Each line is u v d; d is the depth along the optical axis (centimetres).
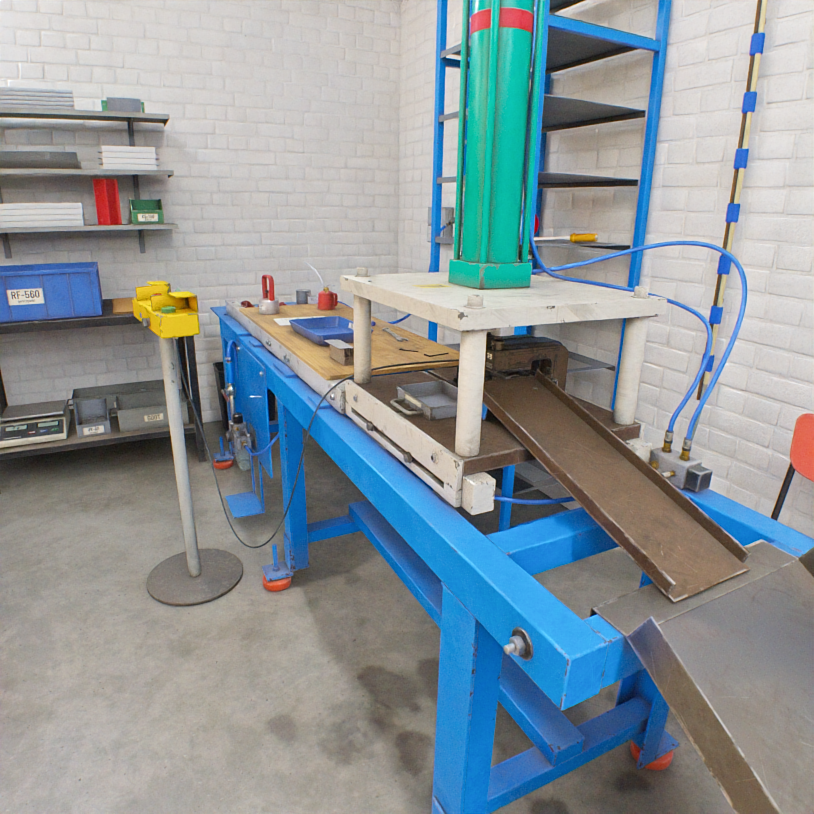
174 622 182.3
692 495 106.9
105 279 307.7
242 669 164.1
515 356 120.9
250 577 206.5
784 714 67.1
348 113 338.9
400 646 174.8
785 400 163.6
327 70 326.3
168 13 282.9
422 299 98.6
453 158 305.4
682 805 125.0
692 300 187.7
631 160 201.7
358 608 191.6
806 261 152.9
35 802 121.8
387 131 352.9
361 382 138.3
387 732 144.7
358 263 370.3
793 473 149.0
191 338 279.6
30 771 129.1
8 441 260.2
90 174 289.5
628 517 89.1
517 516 252.2
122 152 267.3
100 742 138.3
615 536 84.4
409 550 181.9
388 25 333.7
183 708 149.8
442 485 103.3
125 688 155.4
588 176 186.1
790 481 149.5
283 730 144.4
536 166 171.6
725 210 172.5
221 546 225.2
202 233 323.3
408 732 144.8
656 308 107.0
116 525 237.8
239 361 237.2
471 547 89.5
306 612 189.1
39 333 300.6
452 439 105.4
